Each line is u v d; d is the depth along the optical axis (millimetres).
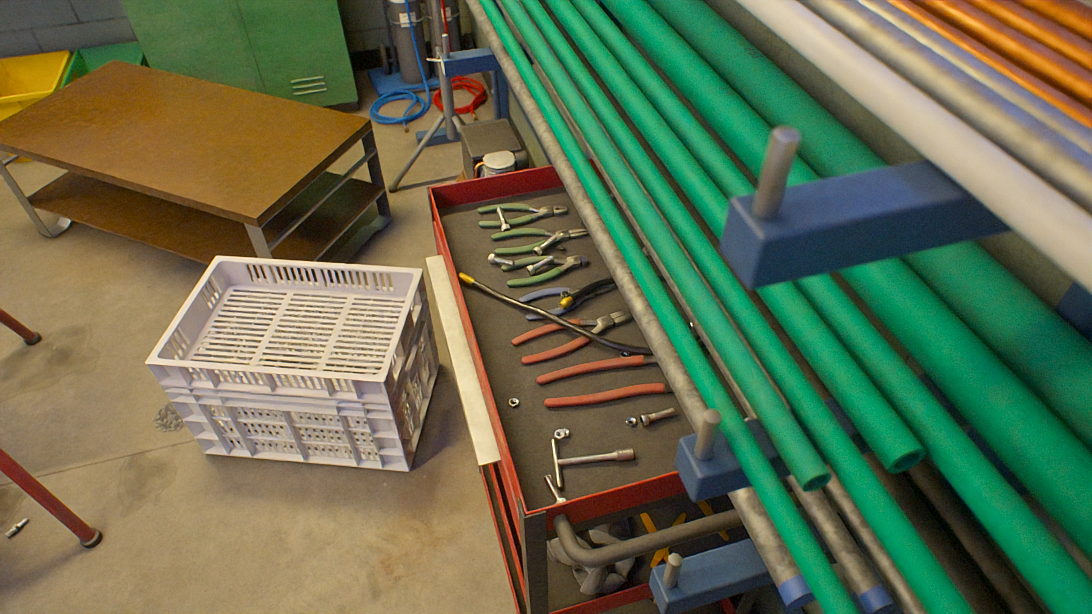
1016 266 721
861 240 397
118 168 2235
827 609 458
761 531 734
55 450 2012
